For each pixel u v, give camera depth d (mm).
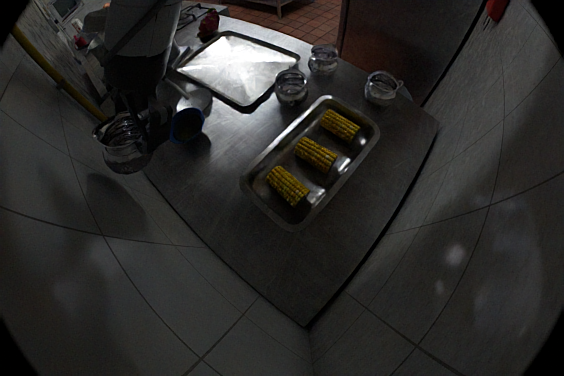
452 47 786
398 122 511
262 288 416
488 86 259
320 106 507
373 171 475
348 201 459
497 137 178
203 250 403
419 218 313
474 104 311
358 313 266
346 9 1087
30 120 131
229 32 669
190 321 168
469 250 141
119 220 219
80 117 343
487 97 251
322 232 443
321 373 197
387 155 485
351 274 447
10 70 87
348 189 467
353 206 455
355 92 548
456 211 208
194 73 617
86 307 82
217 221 467
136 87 171
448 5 588
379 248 405
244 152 513
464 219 180
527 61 113
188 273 262
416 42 952
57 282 73
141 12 106
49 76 262
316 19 2010
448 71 916
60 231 108
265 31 666
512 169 126
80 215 150
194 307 197
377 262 358
